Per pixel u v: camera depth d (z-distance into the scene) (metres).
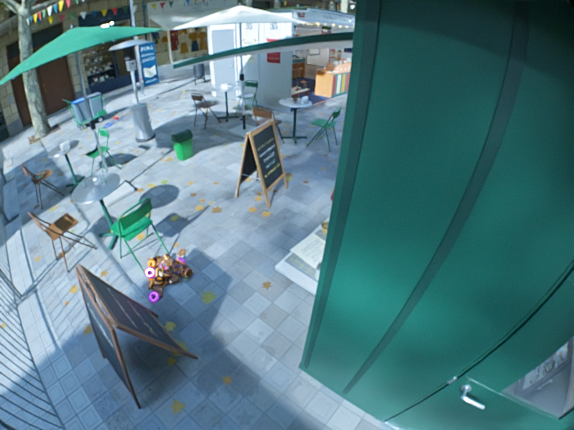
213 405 1.725
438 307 0.834
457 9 0.388
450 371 0.929
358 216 0.884
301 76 9.945
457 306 0.776
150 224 2.567
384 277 0.939
